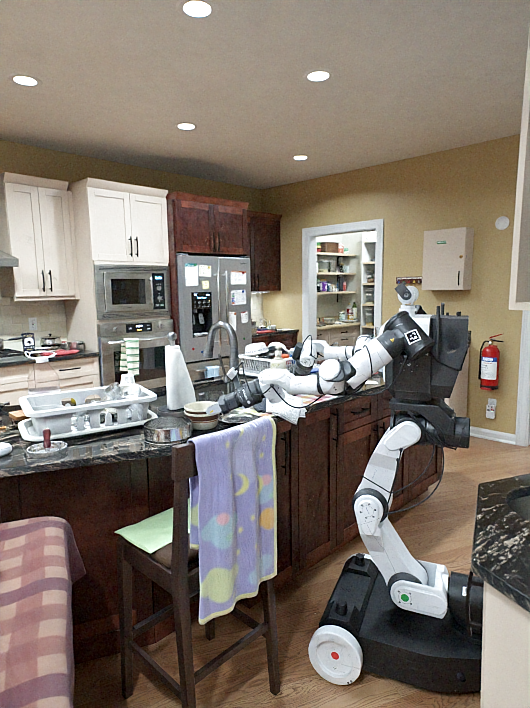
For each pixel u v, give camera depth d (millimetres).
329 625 1859
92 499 1906
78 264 4346
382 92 3215
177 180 5417
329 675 1839
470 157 4492
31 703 865
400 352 1623
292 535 2285
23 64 2776
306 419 2286
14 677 927
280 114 3581
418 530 2944
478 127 3993
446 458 4132
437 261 4618
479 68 2904
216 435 1473
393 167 5023
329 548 2512
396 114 3633
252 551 1584
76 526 1899
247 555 1584
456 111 3607
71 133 3984
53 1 2179
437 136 4201
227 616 2210
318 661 1859
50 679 915
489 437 4619
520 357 4353
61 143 4257
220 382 2935
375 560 1961
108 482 1917
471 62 2823
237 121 3718
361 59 2744
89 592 1949
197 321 4951
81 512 1899
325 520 2480
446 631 1865
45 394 2024
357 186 5339
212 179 5708
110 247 4280
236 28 2398
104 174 4815
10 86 3073
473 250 4556
